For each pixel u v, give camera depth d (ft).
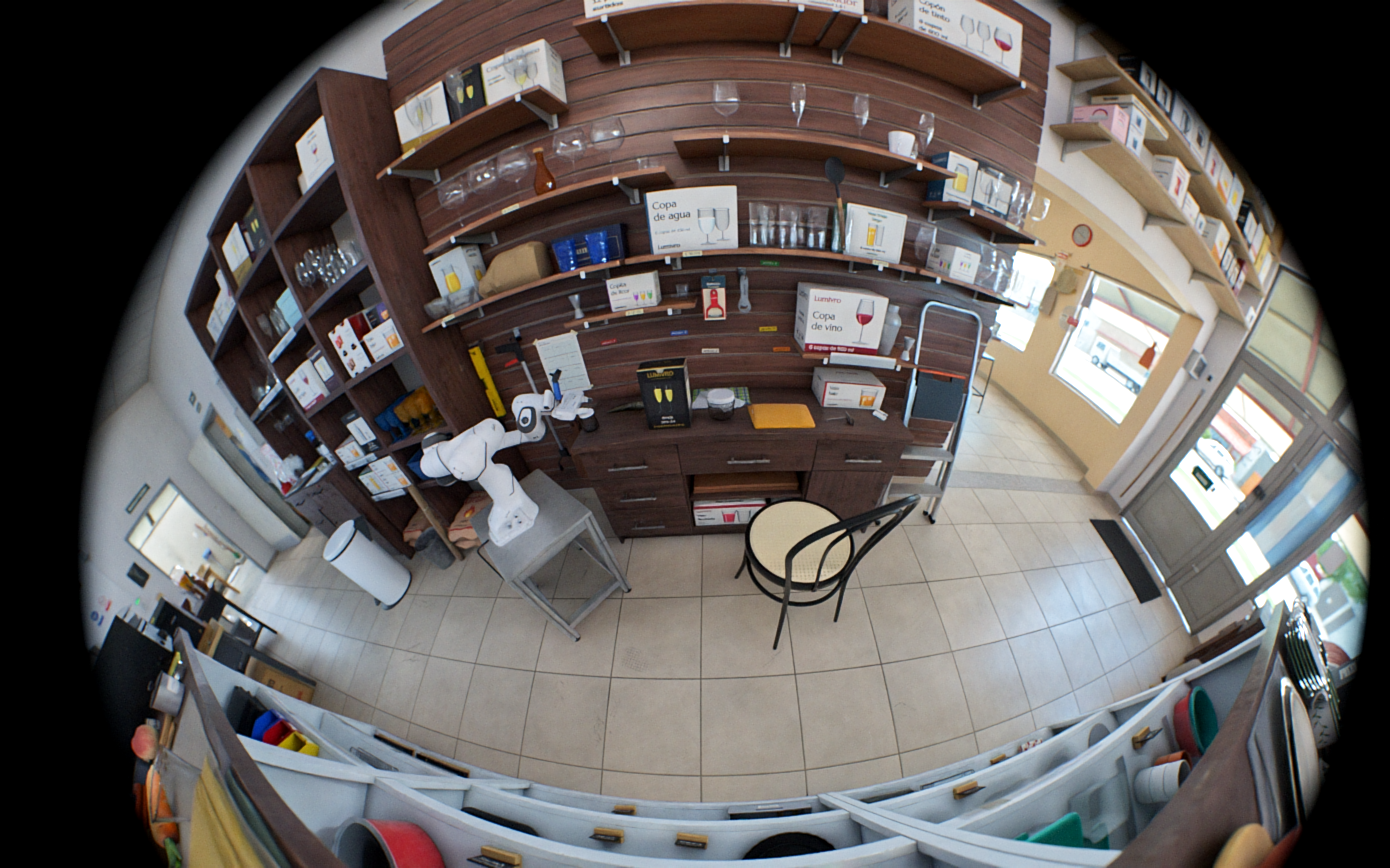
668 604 4.781
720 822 2.072
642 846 1.860
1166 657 2.799
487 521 3.478
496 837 1.064
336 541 3.403
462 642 4.342
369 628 4.385
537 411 3.378
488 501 5.139
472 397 3.755
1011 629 4.060
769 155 1.848
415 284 2.097
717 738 3.559
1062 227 3.917
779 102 1.302
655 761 3.382
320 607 4.642
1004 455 7.156
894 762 3.166
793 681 3.976
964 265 2.172
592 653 4.299
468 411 3.716
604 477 4.208
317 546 6.234
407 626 4.478
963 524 5.545
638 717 3.736
